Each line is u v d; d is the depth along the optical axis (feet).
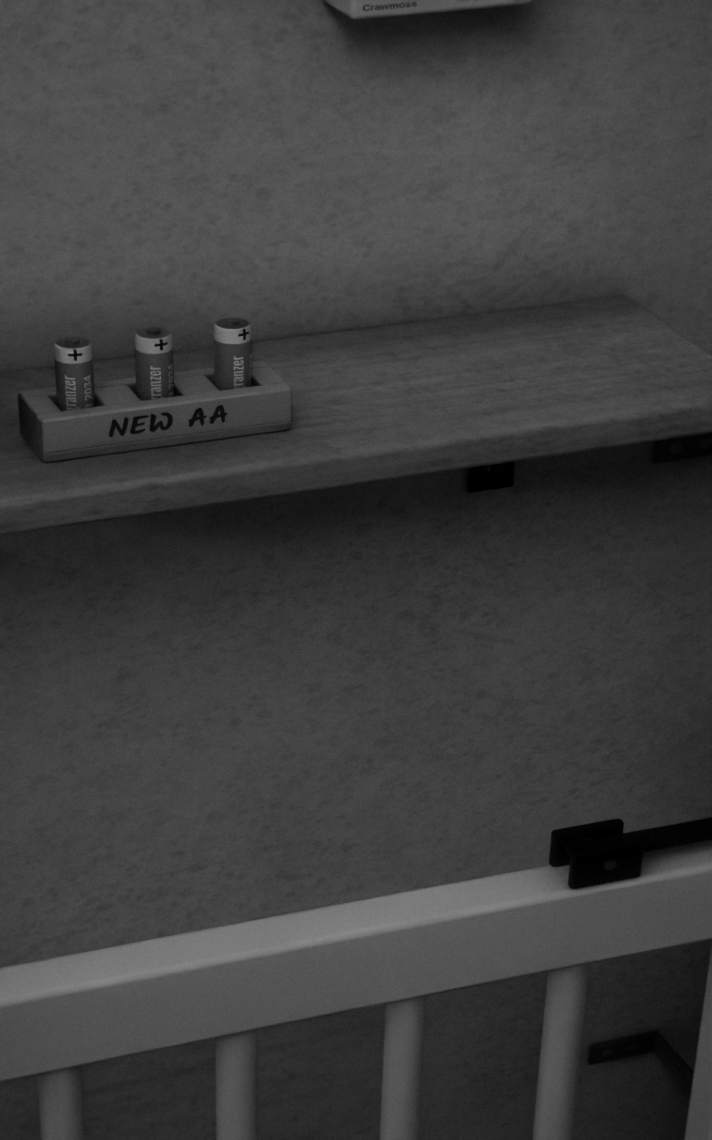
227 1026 3.674
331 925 3.663
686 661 4.565
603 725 4.590
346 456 3.508
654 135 3.873
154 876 4.434
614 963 4.990
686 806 4.793
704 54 3.819
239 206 3.700
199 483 3.448
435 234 3.843
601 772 4.661
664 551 4.388
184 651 4.158
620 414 3.635
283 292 3.812
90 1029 3.586
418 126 3.723
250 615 4.160
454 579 4.263
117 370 3.732
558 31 3.710
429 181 3.785
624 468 4.245
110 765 4.249
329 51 3.603
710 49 3.817
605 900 3.777
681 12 3.763
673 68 3.815
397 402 3.653
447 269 3.888
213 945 3.617
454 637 4.341
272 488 3.494
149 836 4.374
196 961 3.587
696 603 4.488
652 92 3.827
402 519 4.149
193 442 3.520
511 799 4.623
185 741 4.274
